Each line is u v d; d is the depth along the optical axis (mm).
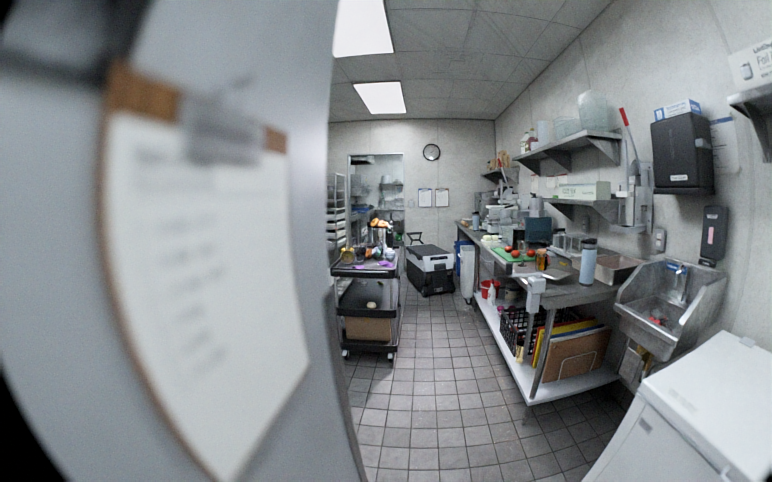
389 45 2006
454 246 4132
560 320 1846
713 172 588
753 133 341
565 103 1984
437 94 3277
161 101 99
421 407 1306
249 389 156
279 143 264
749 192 391
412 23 1700
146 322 79
